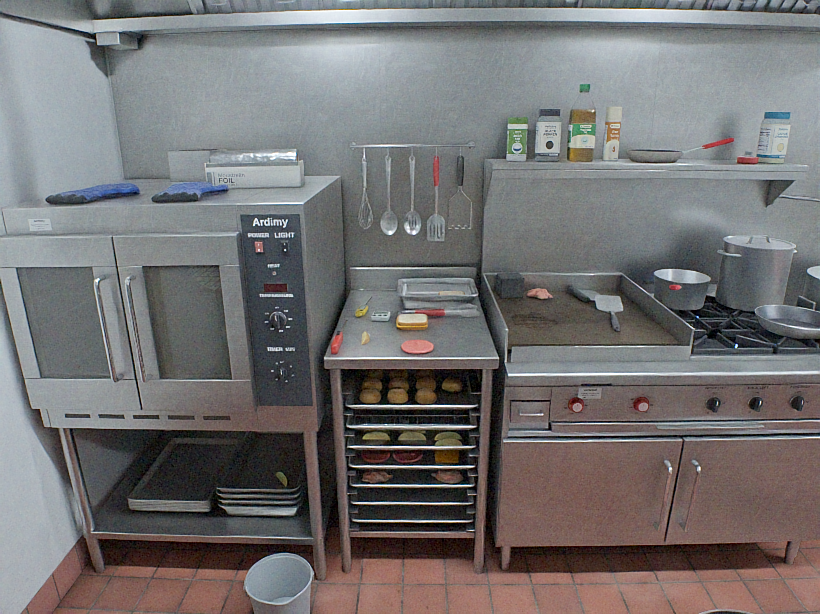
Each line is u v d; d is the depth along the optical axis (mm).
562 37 2241
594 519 1967
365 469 2151
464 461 2055
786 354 1822
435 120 2356
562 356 1829
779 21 2085
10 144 1748
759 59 2243
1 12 1664
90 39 2184
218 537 2032
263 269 1674
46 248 1624
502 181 2347
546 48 2256
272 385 1794
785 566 2092
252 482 2206
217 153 1965
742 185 2326
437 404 1968
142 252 1622
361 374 2206
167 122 2380
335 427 1923
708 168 2092
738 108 2307
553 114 2122
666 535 1987
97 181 2261
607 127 2155
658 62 2260
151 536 2040
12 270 1648
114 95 2347
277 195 1785
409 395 2034
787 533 1975
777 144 2125
